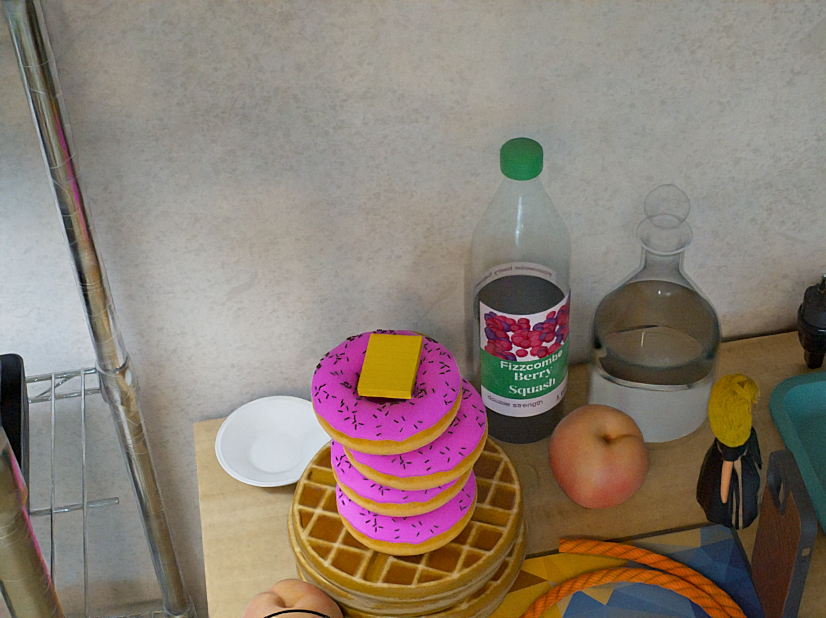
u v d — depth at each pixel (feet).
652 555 3.906
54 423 3.926
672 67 3.840
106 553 4.802
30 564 2.331
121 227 3.905
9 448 2.185
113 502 3.750
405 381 3.413
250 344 4.270
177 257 4.006
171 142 3.746
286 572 3.964
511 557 3.804
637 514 4.050
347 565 3.676
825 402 4.250
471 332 4.382
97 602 4.969
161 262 4.008
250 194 3.901
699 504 4.065
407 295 4.239
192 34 3.542
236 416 4.262
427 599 3.627
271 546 4.025
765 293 4.472
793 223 4.292
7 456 2.178
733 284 4.423
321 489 3.852
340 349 3.540
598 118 3.916
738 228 4.270
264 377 4.370
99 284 3.828
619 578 3.873
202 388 4.360
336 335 4.301
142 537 4.776
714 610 3.782
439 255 4.155
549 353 3.994
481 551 3.673
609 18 3.705
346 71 3.687
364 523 3.632
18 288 3.988
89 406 4.335
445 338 4.381
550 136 3.931
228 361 4.302
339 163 3.879
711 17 3.752
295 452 4.222
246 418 4.271
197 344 4.236
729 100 3.944
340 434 3.404
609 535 4.006
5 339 4.104
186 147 3.764
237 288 4.117
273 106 3.723
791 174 4.160
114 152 3.738
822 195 4.235
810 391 4.230
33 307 4.042
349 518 3.656
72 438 4.414
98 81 3.588
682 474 4.140
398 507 3.551
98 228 3.894
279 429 4.279
